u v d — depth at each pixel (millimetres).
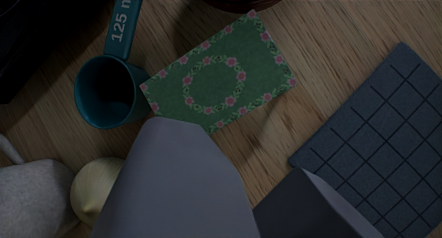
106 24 266
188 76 185
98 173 223
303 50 223
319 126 225
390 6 202
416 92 196
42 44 252
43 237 227
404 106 199
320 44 219
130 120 230
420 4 195
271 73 172
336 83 219
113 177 224
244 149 243
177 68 187
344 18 212
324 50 219
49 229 234
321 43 219
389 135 204
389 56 200
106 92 268
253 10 171
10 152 252
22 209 209
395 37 204
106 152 279
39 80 295
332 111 222
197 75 184
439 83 190
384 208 209
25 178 232
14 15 226
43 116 297
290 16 223
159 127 63
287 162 235
